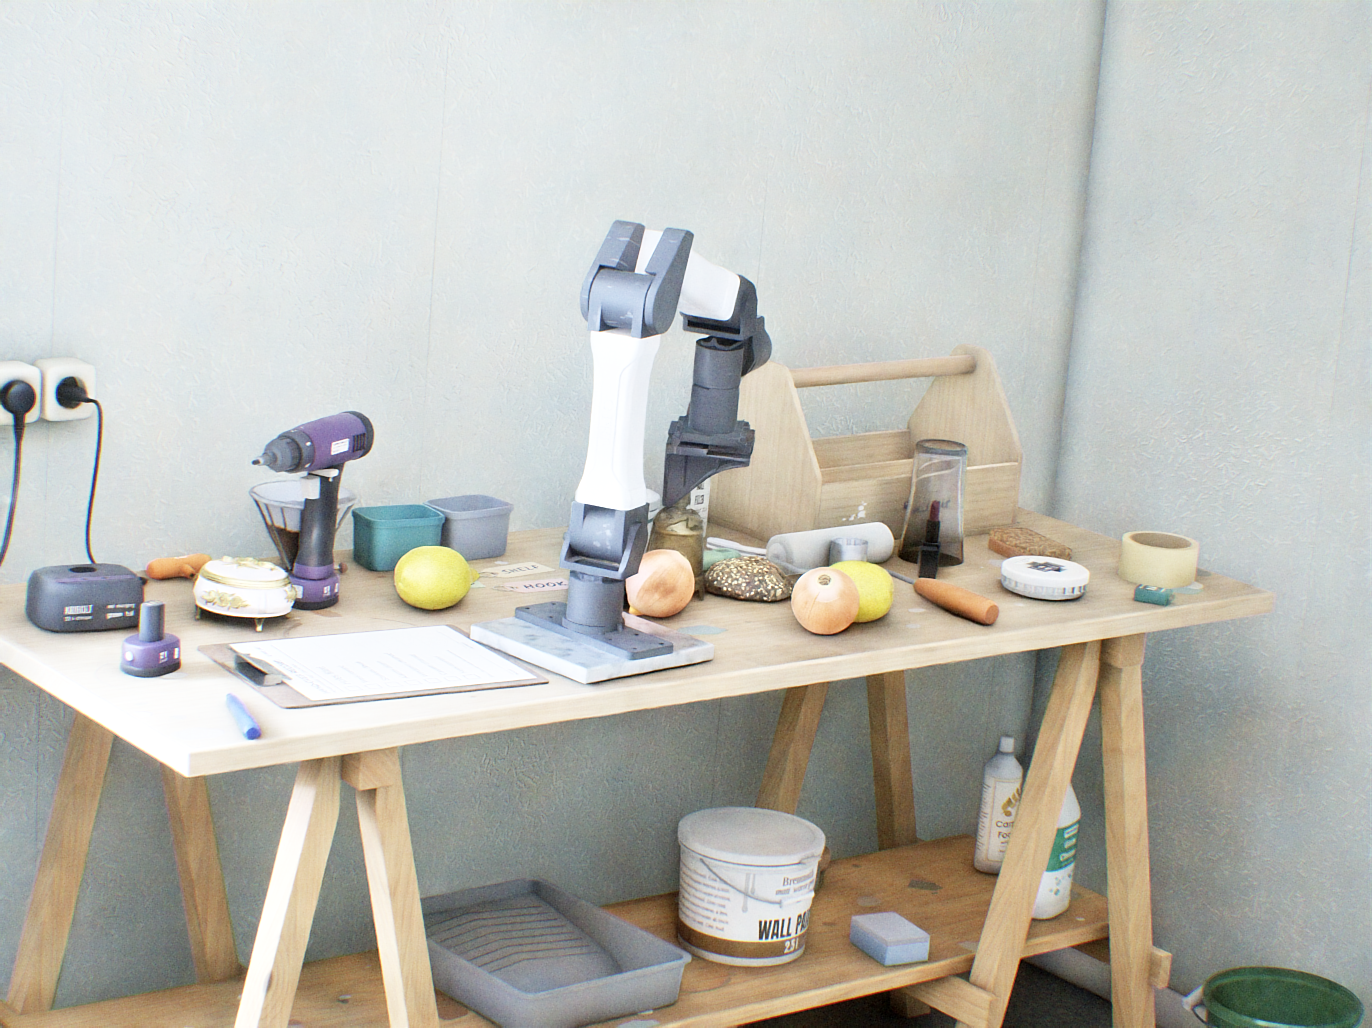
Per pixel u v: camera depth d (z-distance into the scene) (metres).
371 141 3.842
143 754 3.846
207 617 3.550
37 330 3.620
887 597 3.727
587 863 4.333
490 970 3.796
